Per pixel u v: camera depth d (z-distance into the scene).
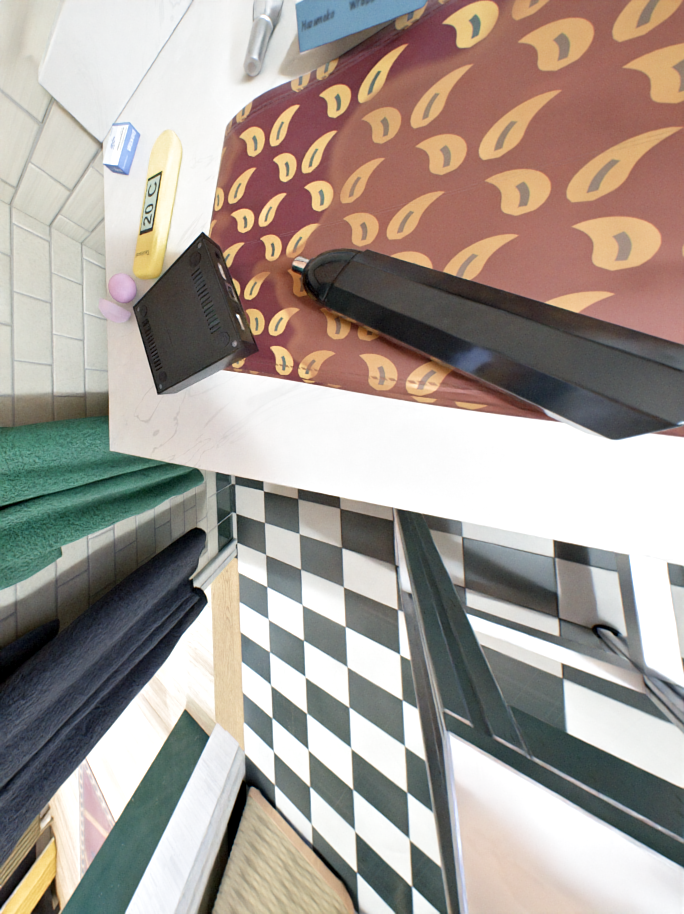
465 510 0.116
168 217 0.249
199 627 1.308
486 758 0.149
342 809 0.857
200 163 0.228
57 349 0.539
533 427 0.103
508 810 0.143
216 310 0.176
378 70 0.136
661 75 0.084
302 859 0.893
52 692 0.365
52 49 0.262
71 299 0.569
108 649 0.455
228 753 1.109
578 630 0.545
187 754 1.197
